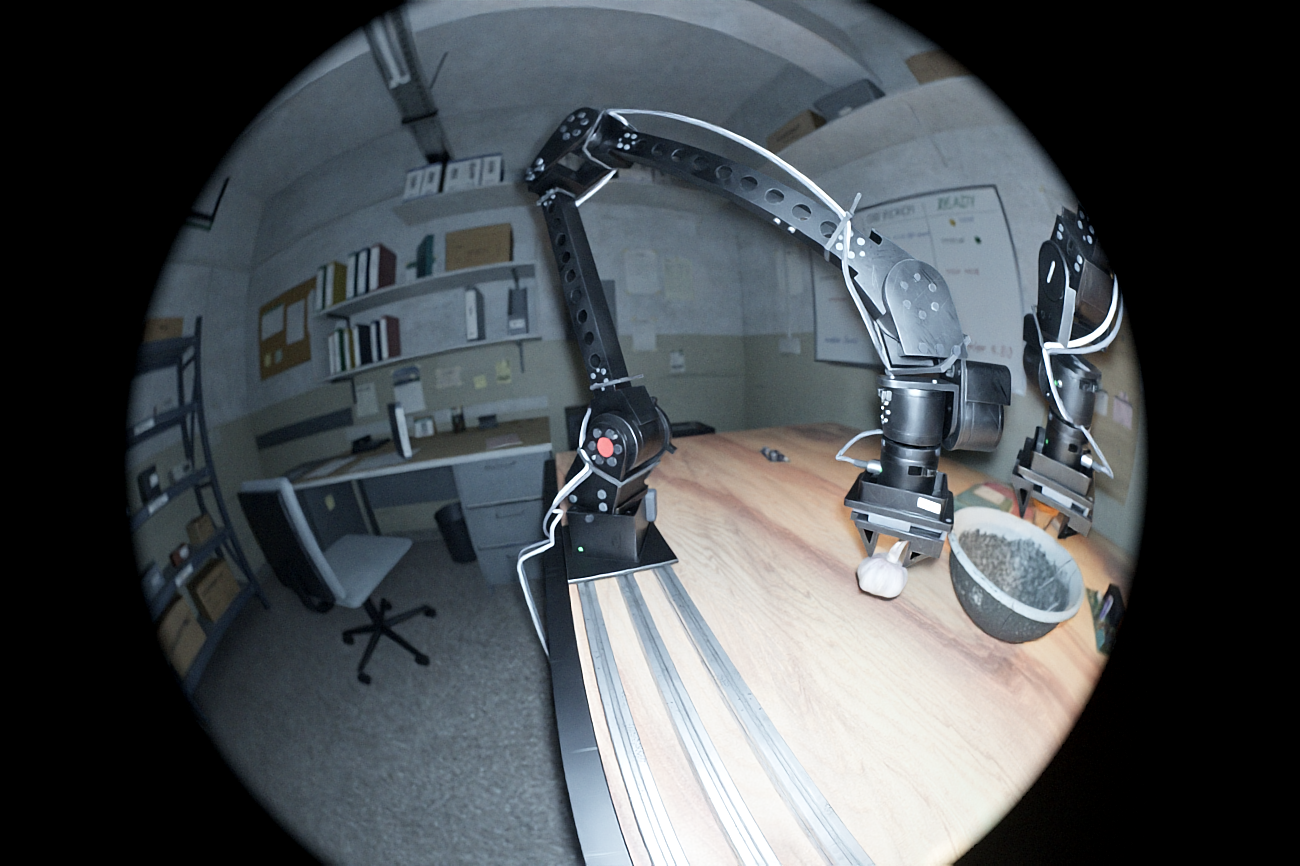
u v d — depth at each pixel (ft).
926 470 0.573
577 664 0.856
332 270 3.175
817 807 0.286
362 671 2.373
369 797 0.904
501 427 5.348
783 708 0.621
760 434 3.411
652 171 4.387
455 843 0.859
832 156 2.612
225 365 2.404
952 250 1.813
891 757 0.346
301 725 1.196
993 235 1.128
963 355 0.432
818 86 1.965
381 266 3.671
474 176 3.545
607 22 1.390
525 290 4.873
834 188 3.146
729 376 7.039
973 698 0.343
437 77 1.768
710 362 6.808
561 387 6.083
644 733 0.611
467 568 5.194
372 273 3.549
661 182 4.468
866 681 0.614
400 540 3.361
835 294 3.996
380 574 2.706
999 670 0.351
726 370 6.974
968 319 1.977
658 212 5.456
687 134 4.858
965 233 1.508
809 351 4.970
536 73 2.651
